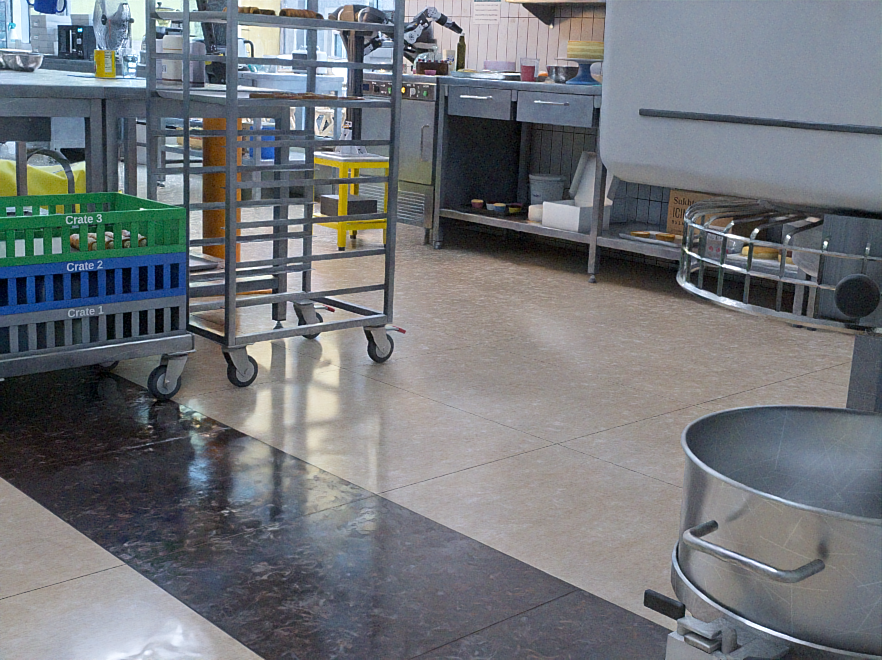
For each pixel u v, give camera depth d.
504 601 2.142
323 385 3.495
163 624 1.992
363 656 1.919
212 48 4.641
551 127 6.389
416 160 6.186
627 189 6.058
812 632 0.947
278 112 3.956
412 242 6.360
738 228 5.268
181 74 3.905
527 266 5.776
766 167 0.909
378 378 3.603
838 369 4.010
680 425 3.276
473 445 3.013
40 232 3.312
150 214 3.109
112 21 8.817
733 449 1.194
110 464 2.743
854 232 0.866
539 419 3.265
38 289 3.207
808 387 3.753
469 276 5.422
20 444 2.849
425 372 3.700
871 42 0.836
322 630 1.999
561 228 5.531
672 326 4.563
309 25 3.333
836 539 0.923
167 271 3.181
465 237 6.643
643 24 0.978
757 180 0.918
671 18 0.957
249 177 8.780
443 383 3.584
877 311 0.868
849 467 1.215
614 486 2.766
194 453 2.847
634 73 0.991
